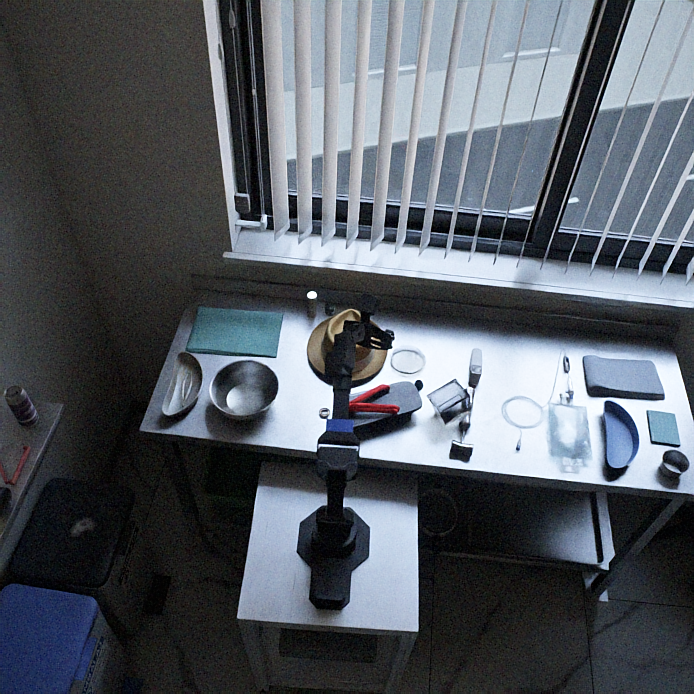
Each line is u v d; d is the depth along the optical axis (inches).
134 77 71.48
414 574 71.58
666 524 110.05
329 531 70.79
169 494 110.60
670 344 89.20
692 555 106.50
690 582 103.47
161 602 96.96
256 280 90.93
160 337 104.67
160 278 94.66
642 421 80.62
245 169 79.95
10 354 77.65
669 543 107.80
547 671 94.13
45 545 80.76
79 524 82.76
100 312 101.81
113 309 100.92
